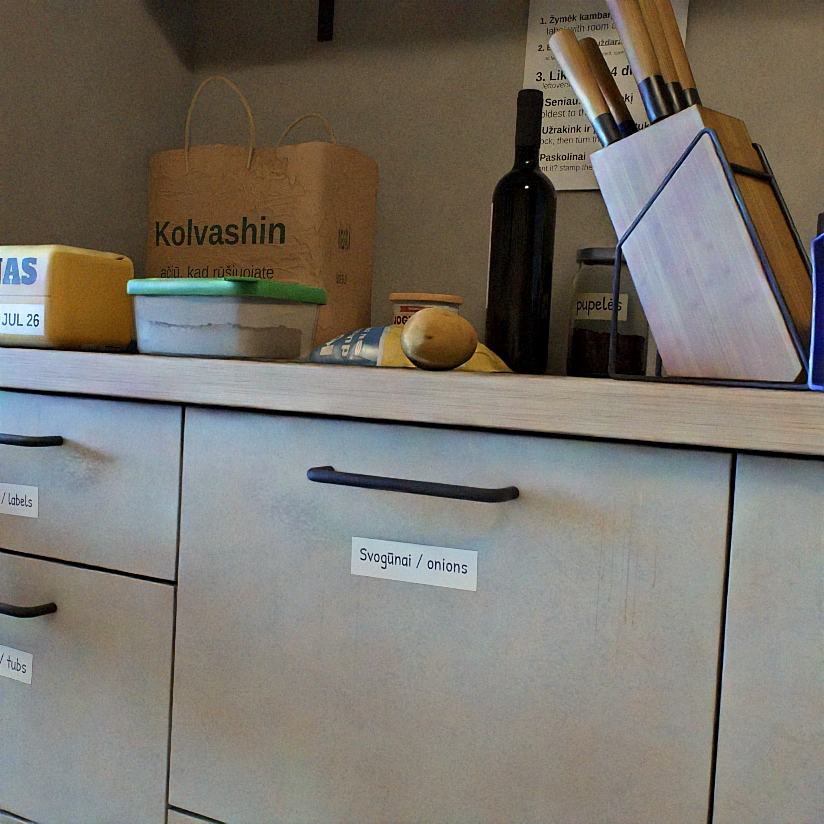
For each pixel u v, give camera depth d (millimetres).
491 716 765
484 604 767
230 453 879
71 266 1017
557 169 1340
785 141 1209
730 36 1237
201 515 895
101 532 952
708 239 864
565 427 713
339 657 829
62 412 974
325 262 1288
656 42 939
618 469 716
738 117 1234
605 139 956
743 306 838
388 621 806
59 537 978
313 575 840
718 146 857
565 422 713
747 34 1227
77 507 966
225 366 855
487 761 767
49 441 960
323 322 1291
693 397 671
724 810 685
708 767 689
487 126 1391
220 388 858
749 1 1226
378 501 809
